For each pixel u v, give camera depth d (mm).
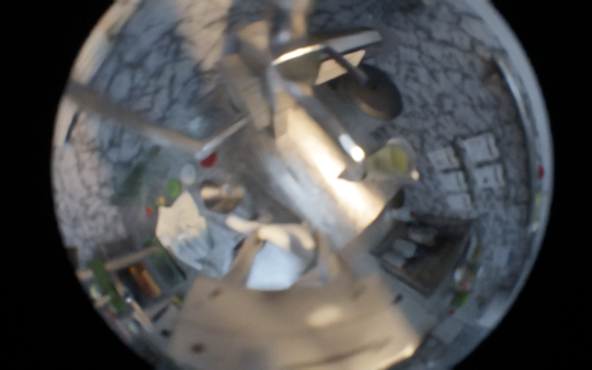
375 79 604
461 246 505
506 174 249
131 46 83
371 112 582
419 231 1048
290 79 133
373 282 78
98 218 196
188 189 394
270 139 443
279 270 388
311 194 430
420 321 1131
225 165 423
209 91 395
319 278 1203
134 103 199
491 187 376
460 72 317
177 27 144
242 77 133
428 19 260
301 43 107
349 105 632
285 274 387
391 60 624
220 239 383
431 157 758
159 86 238
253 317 52
